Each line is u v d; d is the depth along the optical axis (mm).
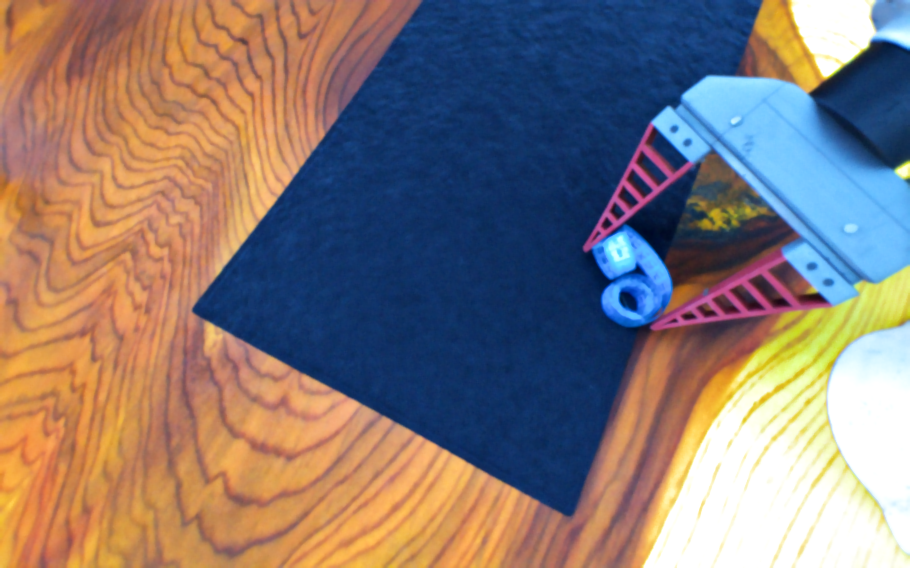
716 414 279
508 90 359
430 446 274
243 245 315
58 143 349
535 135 345
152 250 318
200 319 301
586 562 253
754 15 384
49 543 258
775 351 292
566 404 278
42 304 305
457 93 358
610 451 273
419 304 300
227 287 305
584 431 273
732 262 313
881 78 167
